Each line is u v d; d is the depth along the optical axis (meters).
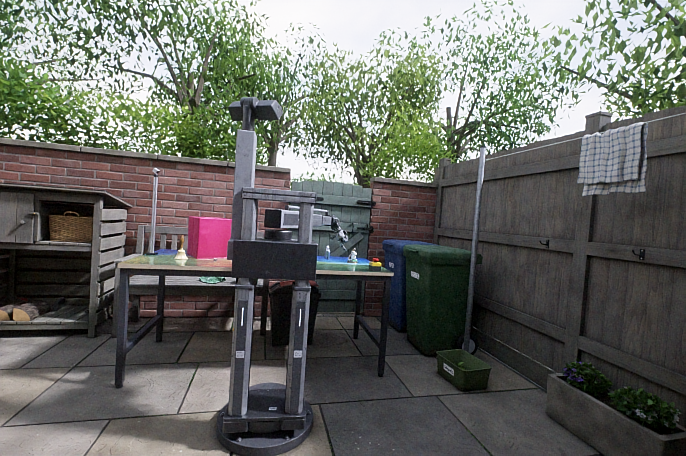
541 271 2.315
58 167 2.860
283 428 1.478
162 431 1.549
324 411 1.799
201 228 2.205
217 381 2.032
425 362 2.524
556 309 2.186
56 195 2.445
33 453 1.362
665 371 1.561
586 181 1.681
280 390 1.693
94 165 2.923
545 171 2.304
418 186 3.694
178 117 3.437
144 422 1.604
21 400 1.707
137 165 3.005
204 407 1.758
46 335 2.527
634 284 1.735
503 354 2.614
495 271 2.774
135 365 2.159
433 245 2.939
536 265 2.368
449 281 2.605
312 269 1.490
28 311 2.476
